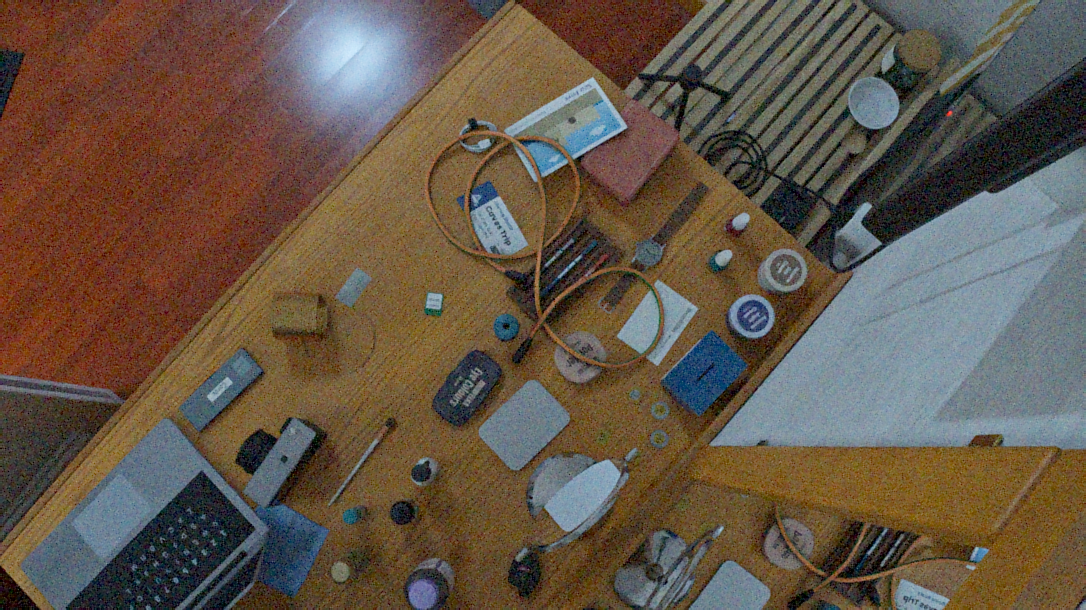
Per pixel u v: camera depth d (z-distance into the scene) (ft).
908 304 2.725
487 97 4.269
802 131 5.117
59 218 6.698
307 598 3.954
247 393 4.075
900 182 1.540
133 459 3.993
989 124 1.186
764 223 4.194
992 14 4.599
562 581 3.972
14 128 6.796
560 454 4.029
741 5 5.220
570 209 4.154
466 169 4.221
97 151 6.770
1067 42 1.109
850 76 5.165
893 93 5.040
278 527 3.992
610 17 6.932
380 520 4.003
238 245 6.674
